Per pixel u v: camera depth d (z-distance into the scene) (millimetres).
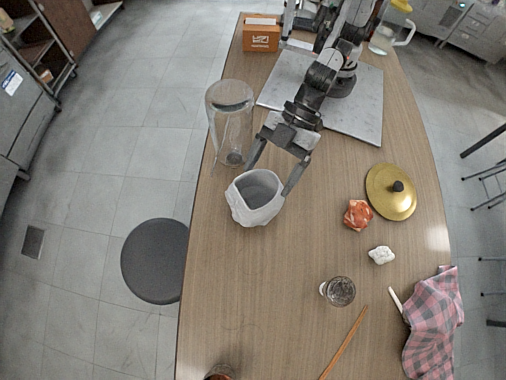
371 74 738
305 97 353
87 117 1499
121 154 1398
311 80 347
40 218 1187
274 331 441
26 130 1171
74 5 1388
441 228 549
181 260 751
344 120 641
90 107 1536
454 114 1802
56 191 1267
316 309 462
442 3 1699
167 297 700
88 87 1618
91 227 1207
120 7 2108
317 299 471
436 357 417
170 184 1345
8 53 891
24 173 1291
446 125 1726
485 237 1348
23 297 987
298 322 450
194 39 1881
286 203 547
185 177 1368
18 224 1151
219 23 2004
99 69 1705
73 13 1412
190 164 1401
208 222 519
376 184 563
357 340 438
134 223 1242
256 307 458
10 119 1018
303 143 373
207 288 466
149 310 1076
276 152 596
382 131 652
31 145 1238
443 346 426
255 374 403
